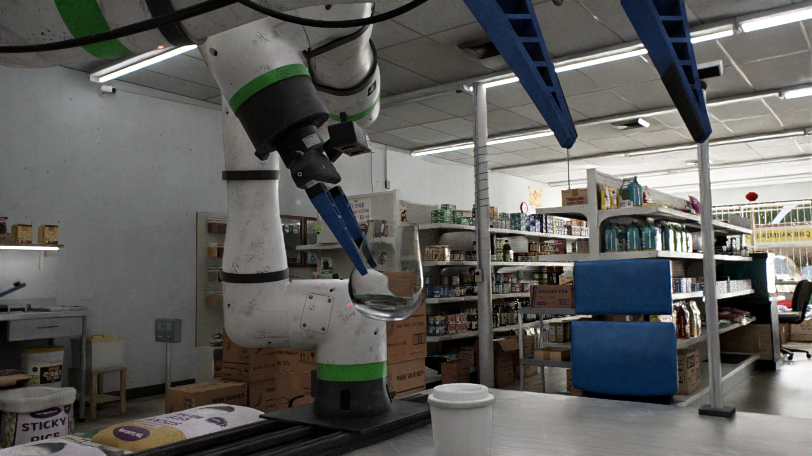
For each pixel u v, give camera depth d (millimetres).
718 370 1324
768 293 7263
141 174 6337
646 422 1263
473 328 6647
